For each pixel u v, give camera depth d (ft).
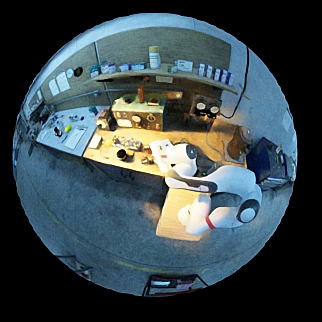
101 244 3.965
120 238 4.278
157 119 2.937
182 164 1.771
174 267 3.252
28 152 7.410
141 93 2.626
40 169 6.105
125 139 3.061
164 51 1.964
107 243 4.050
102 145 3.247
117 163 2.948
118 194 5.444
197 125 3.499
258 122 2.870
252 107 2.513
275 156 2.686
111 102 4.143
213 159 2.904
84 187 5.584
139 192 5.491
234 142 2.549
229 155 2.878
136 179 4.007
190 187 1.462
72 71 2.333
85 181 5.764
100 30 0.830
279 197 3.655
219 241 3.792
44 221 3.638
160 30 1.225
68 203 5.002
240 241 3.314
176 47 1.760
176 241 4.174
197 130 3.397
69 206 4.913
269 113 2.119
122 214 4.939
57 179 5.749
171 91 3.113
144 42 1.718
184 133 3.345
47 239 2.372
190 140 3.220
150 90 3.334
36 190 4.988
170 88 3.115
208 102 2.395
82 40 0.972
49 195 5.054
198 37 1.184
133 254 3.806
